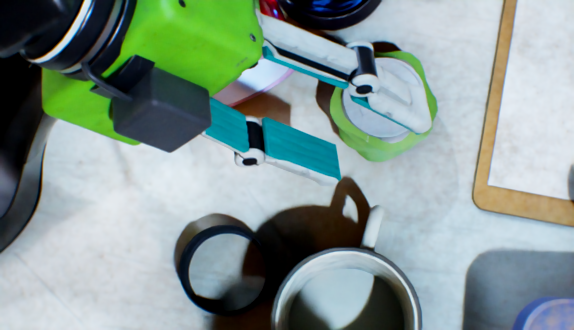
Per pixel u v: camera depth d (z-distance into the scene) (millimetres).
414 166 755
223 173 761
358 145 735
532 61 758
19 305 753
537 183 743
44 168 769
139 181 763
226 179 760
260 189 758
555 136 748
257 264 749
